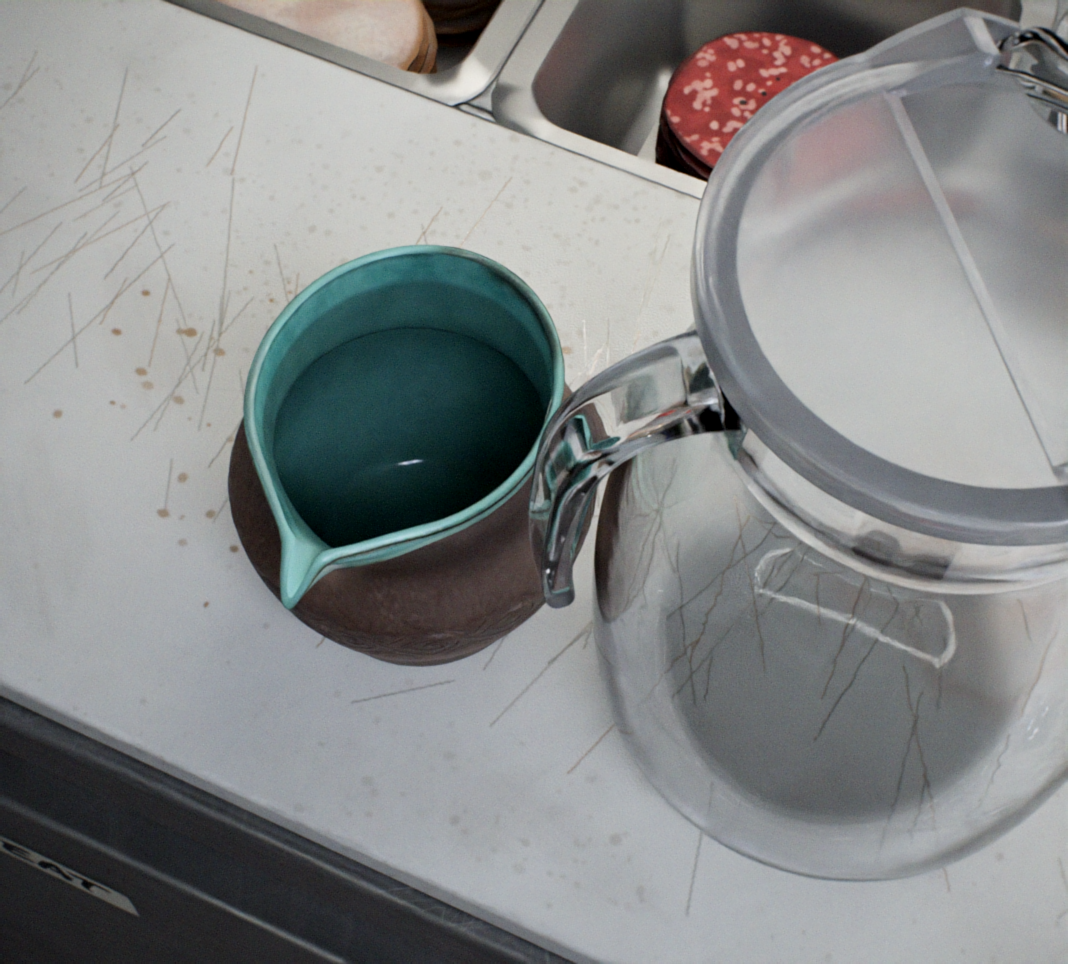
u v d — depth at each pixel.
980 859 0.502
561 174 0.612
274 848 0.521
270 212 0.603
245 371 0.574
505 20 0.681
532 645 0.531
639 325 0.583
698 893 0.497
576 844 0.503
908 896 0.497
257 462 0.449
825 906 0.496
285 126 0.620
